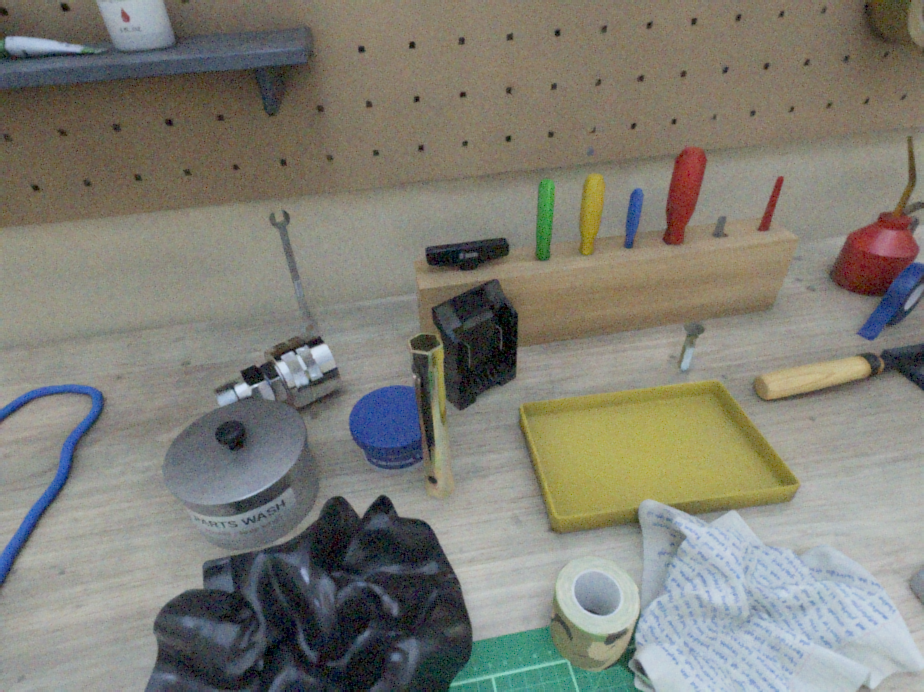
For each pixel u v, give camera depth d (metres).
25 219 0.568
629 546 0.405
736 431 0.487
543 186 0.518
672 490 0.440
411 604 0.364
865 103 0.661
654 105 0.613
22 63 0.409
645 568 0.388
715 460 0.462
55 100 0.509
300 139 0.568
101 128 0.529
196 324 0.676
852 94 0.647
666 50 0.578
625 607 0.316
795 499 0.431
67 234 0.606
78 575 0.408
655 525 0.383
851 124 0.671
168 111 0.531
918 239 0.759
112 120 0.527
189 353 0.627
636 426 0.498
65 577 0.407
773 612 0.351
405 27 0.523
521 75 0.568
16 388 0.591
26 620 0.382
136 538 0.431
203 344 0.640
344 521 0.403
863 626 0.326
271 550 0.350
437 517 0.433
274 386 0.504
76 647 0.365
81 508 0.458
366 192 0.637
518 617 0.367
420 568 0.395
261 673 0.327
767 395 0.510
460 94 0.589
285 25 0.504
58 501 0.465
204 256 0.650
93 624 0.378
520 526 0.423
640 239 0.597
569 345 0.604
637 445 0.480
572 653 0.331
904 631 0.318
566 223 0.710
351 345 0.624
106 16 0.414
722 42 0.584
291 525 0.427
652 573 0.383
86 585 0.401
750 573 0.360
